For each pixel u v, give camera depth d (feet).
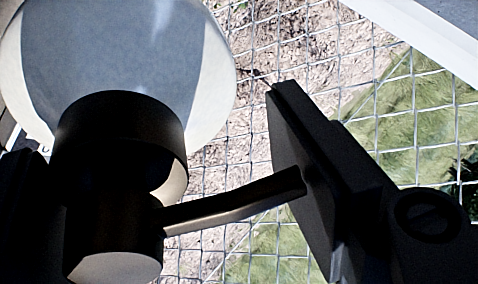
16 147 0.747
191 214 0.209
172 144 0.245
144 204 0.217
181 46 0.271
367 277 0.181
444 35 1.130
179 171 0.254
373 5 1.380
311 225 0.234
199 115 0.311
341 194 0.175
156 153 0.234
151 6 0.254
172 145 0.244
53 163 0.223
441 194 0.167
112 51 0.250
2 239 0.178
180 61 0.274
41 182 0.238
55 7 0.240
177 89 0.278
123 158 0.232
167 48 0.265
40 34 0.246
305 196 0.229
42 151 0.804
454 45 1.124
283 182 0.204
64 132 0.231
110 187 0.213
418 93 12.976
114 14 0.246
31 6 0.242
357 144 0.230
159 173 0.251
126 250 0.191
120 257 0.195
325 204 0.191
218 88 0.314
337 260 0.210
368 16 1.559
